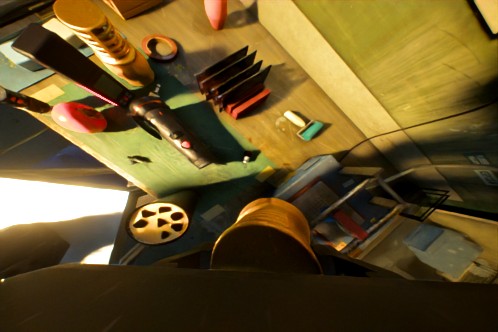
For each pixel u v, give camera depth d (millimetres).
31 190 305
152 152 316
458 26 185
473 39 186
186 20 318
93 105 292
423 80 248
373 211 347
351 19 244
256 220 83
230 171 350
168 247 1065
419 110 287
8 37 259
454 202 413
